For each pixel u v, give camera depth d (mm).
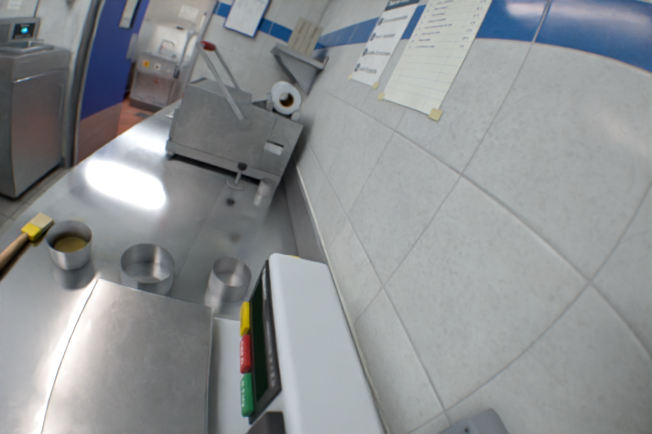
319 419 170
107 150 690
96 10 1190
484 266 251
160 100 3539
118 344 239
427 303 308
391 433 278
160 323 292
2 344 175
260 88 1791
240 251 624
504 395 181
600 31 141
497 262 238
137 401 201
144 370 233
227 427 246
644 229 109
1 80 717
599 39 144
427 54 428
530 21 230
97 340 227
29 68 879
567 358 144
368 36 723
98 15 1214
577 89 177
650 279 96
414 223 371
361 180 545
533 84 229
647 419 52
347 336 259
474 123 306
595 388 110
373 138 543
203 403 237
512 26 258
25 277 275
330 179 694
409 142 428
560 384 139
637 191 118
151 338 269
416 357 294
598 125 157
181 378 249
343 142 681
